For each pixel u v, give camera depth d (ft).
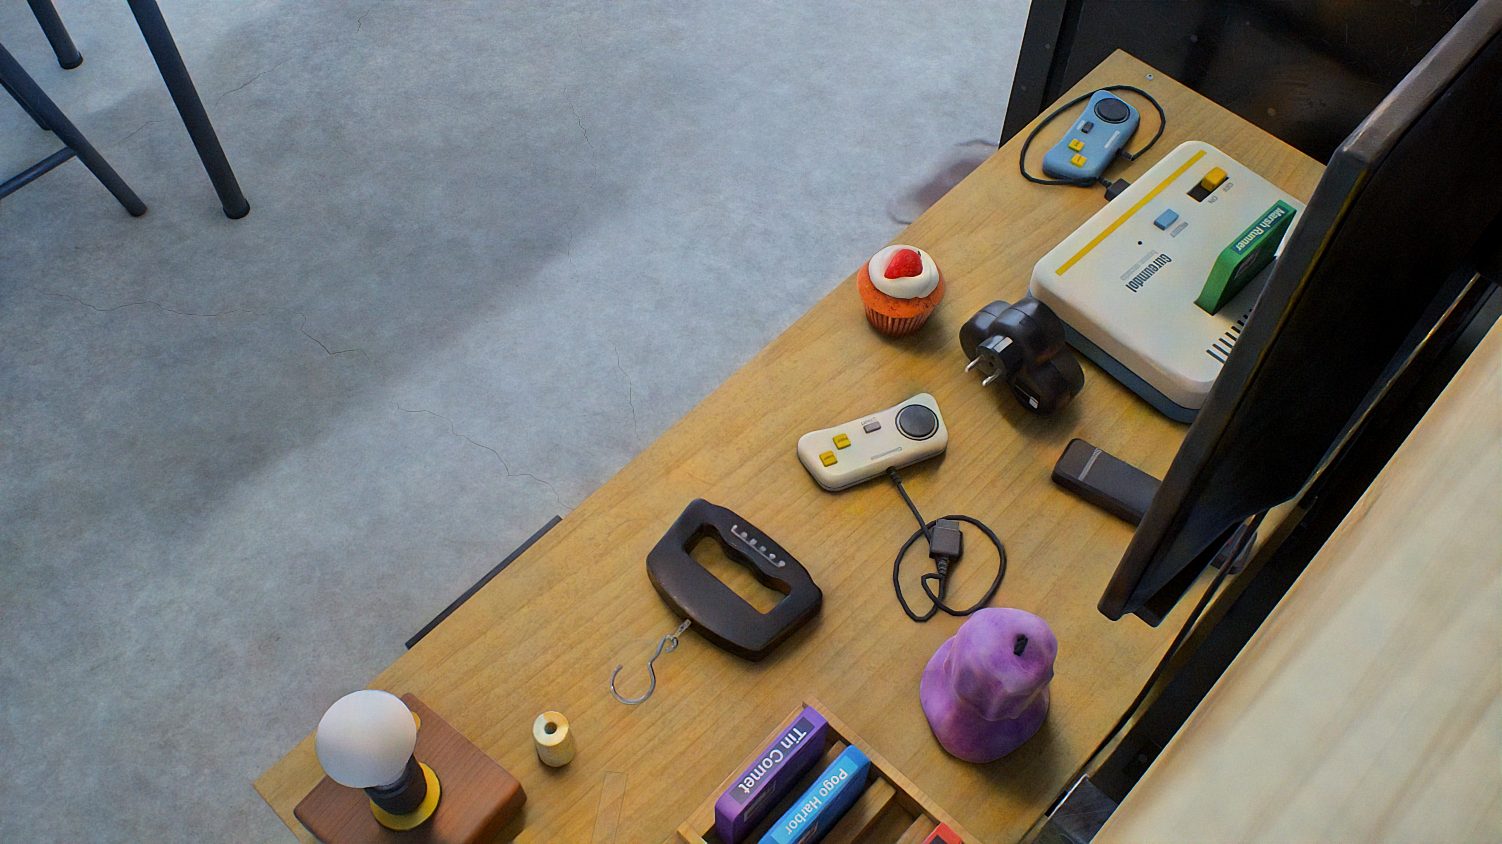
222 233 7.177
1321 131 4.461
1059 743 3.087
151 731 5.589
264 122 7.664
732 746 3.077
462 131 7.631
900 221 7.261
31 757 5.518
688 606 3.188
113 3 8.262
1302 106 4.453
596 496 3.454
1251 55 4.471
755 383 3.662
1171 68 4.749
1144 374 3.538
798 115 7.727
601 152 7.544
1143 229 3.743
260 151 7.531
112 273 7.013
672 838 2.858
